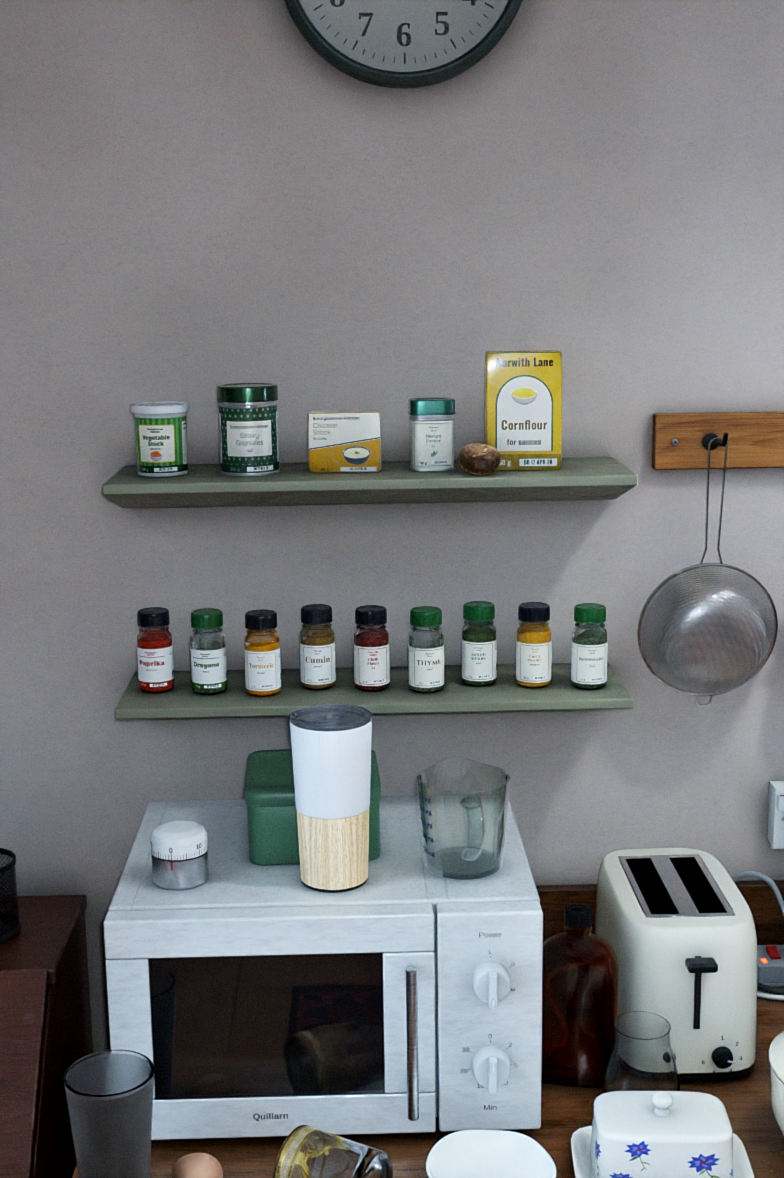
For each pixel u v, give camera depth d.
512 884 1.605
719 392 1.864
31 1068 1.675
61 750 1.940
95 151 1.785
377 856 1.678
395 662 1.927
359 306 1.831
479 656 1.814
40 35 1.756
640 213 1.816
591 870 1.994
